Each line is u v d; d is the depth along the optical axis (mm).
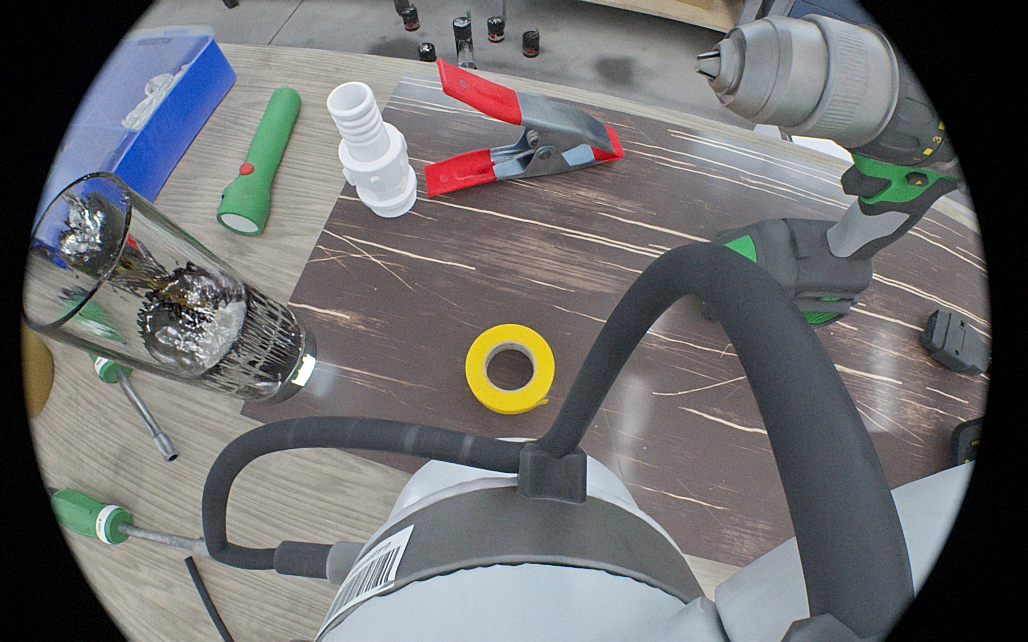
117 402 311
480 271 334
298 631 260
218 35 1622
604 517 69
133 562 272
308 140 386
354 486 289
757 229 268
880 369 301
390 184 309
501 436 294
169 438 288
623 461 287
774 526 270
